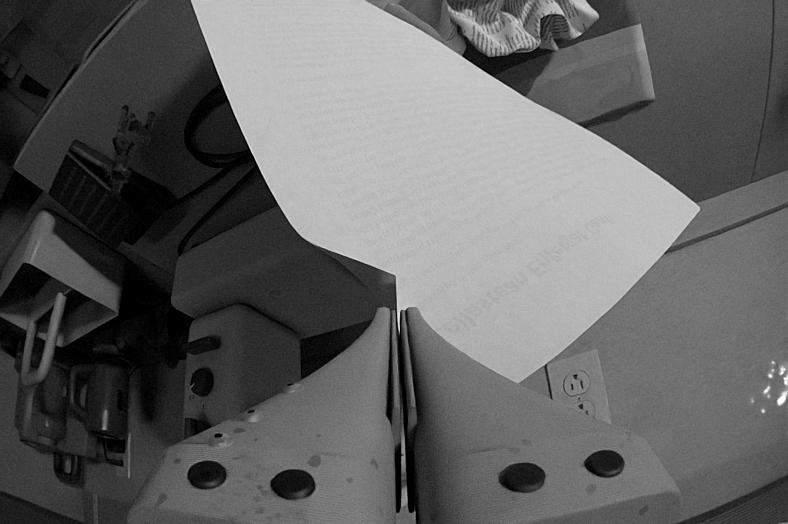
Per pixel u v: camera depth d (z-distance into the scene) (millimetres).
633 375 493
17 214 966
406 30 221
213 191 447
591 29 302
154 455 824
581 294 142
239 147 399
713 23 274
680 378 458
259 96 151
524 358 121
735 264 469
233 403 416
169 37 283
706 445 403
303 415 56
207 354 458
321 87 168
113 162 376
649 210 190
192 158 402
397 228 154
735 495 349
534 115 229
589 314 135
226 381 429
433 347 82
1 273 557
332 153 157
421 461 55
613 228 172
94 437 772
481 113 204
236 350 445
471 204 167
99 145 362
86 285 482
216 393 428
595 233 167
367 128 170
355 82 178
